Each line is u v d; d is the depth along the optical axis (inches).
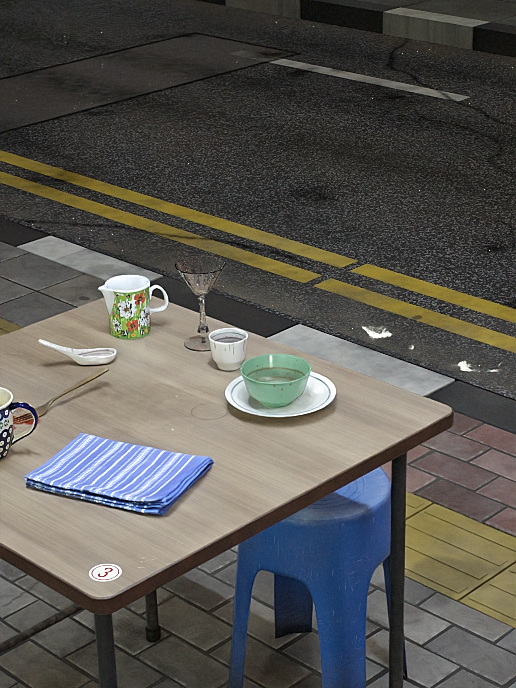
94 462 89.98
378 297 191.16
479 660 121.41
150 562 80.59
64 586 79.24
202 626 126.75
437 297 190.69
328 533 107.35
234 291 193.92
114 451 91.22
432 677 119.58
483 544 137.51
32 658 123.19
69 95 285.51
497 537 138.29
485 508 143.13
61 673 121.21
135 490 86.72
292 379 98.45
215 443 92.77
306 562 108.13
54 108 277.28
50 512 85.64
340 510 108.15
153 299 114.20
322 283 195.94
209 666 121.55
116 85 291.53
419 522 141.03
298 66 302.19
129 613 128.64
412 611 127.91
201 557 81.94
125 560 80.83
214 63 305.80
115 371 102.64
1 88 291.57
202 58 309.96
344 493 110.59
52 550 81.93
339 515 107.43
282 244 209.50
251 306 190.94
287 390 95.14
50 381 101.45
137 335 107.47
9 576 134.38
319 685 119.02
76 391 99.94
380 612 127.89
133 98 282.38
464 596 130.25
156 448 92.36
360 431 93.75
